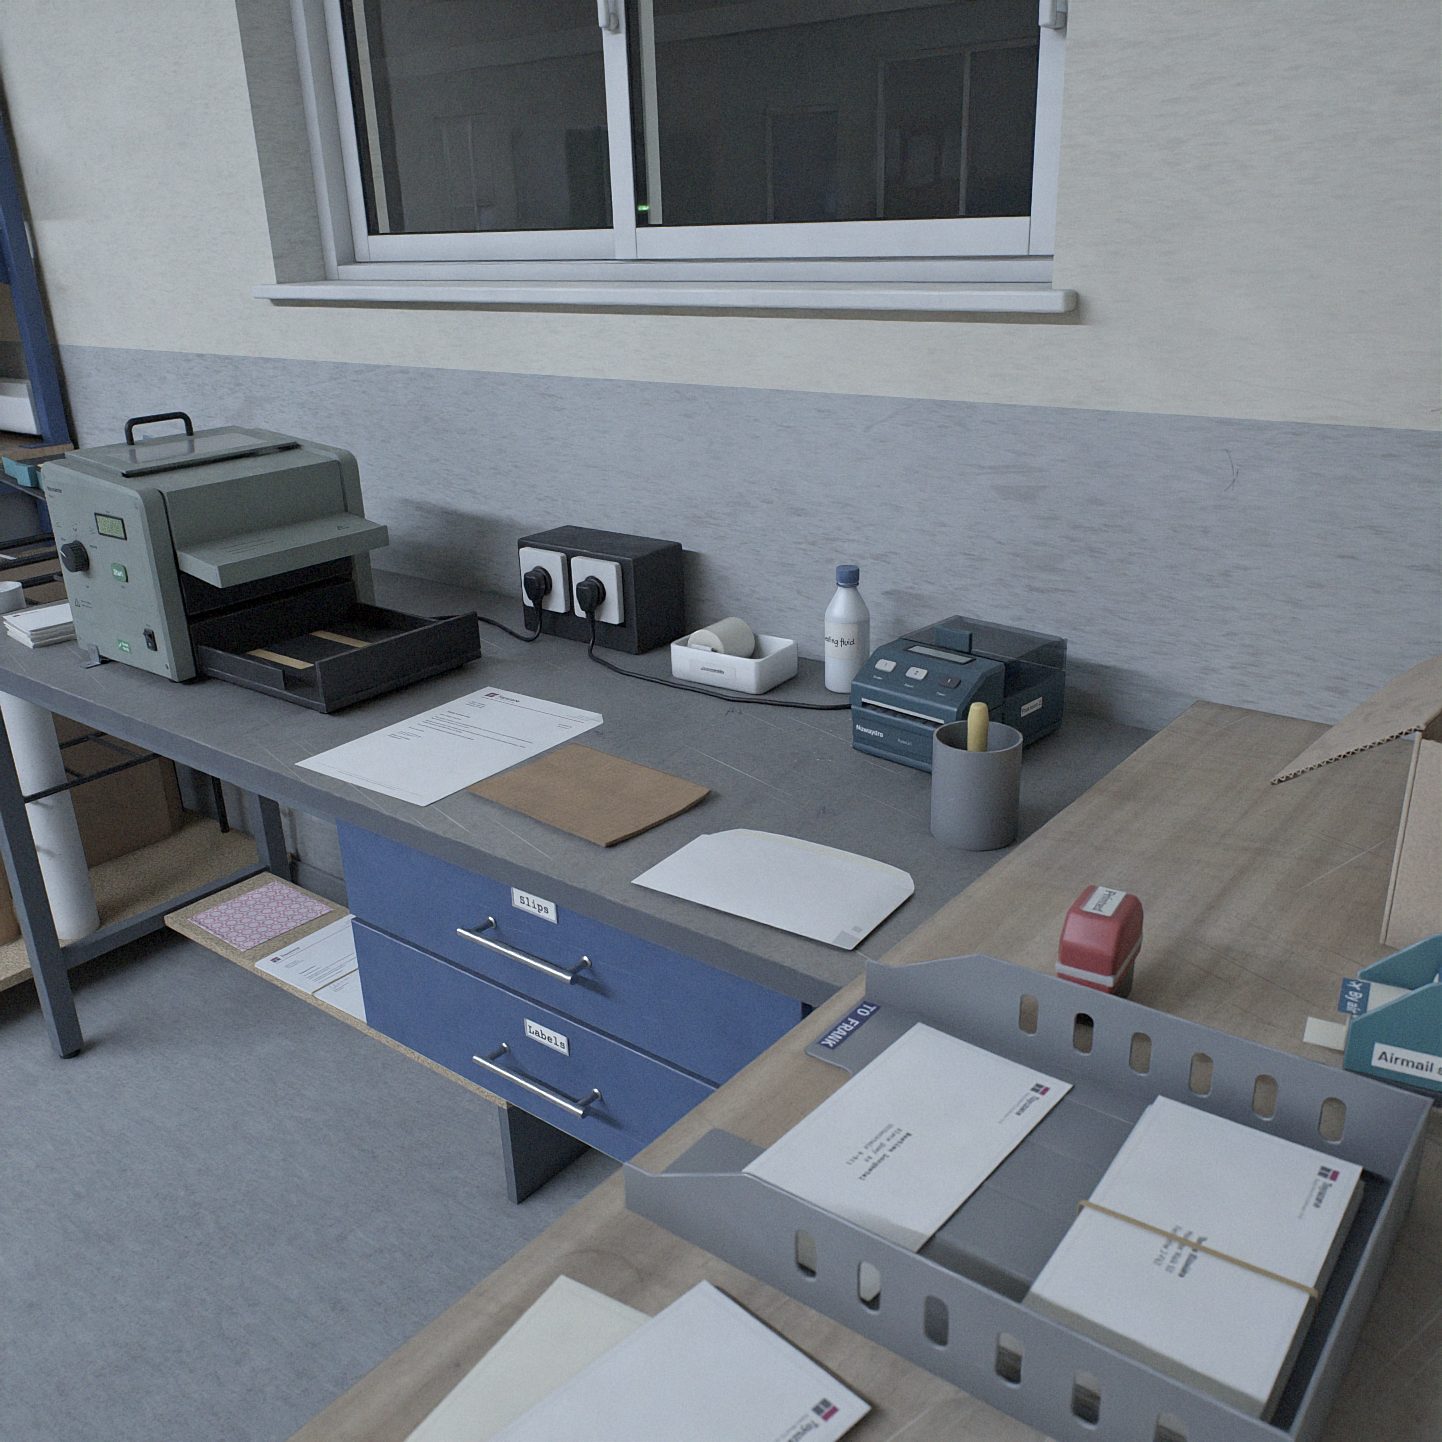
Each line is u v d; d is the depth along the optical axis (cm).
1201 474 135.7
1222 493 135.0
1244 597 136.8
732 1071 113.7
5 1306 173.6
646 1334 63.9
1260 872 106.1
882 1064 83.1
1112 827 114.6
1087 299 137.5
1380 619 129.2
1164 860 108.6
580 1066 127.6
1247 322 128.4
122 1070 221.7
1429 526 124.0
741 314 165.2
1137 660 146.4
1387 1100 70.3
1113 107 130.1
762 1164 74.8
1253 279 126.9
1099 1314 62.0
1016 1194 72.0
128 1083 218.2
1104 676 149.5
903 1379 61.5
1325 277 123.0
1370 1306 64.1
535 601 181.2
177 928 231.2
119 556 168.2
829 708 154.7
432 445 209.8
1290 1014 87.7
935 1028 86.9
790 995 103.8
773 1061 84.8
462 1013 138.0
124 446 180.3
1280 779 97.5
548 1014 128.3
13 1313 172.4
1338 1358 57.1
